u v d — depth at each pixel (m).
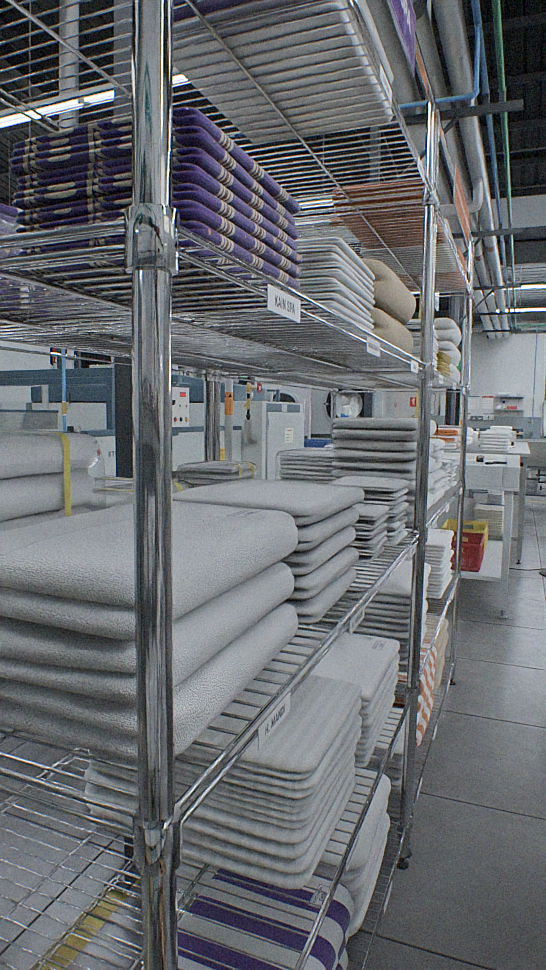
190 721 0.490
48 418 5.605
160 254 0.367
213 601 0.578
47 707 0.500
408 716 1.543
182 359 1.377
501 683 2.725
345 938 1.114
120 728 0.473
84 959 1.294
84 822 1.755
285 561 0.830
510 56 9.327
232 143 0.515
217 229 0.504
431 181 1.402
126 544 0.531
